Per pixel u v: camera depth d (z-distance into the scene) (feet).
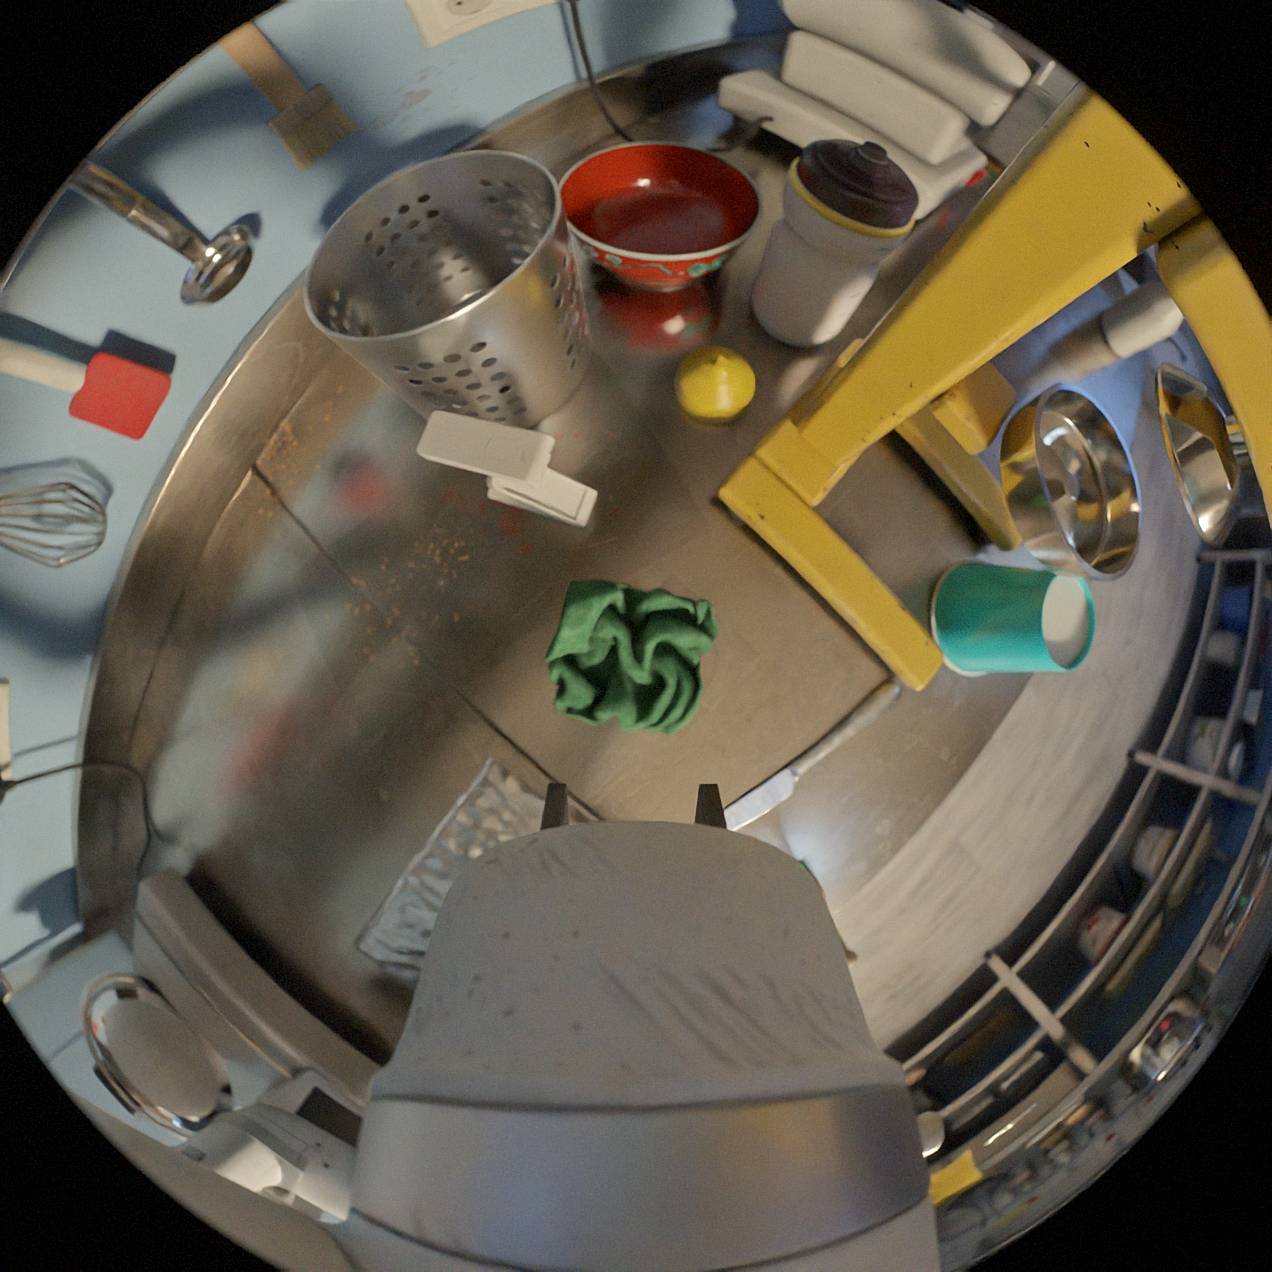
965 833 3.958
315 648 1.160
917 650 1.001
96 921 1.150
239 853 1.211
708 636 1.066
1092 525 0.518
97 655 0.896
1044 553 0.510
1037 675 3.853
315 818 1.186
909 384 0.574
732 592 1.115
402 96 0.522
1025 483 0.481
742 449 1.097
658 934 0.197
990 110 0.357
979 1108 2.259
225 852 1.215
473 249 0.913
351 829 1.182
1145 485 3.632
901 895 4.012
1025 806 3.919
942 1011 4.072
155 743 1.210
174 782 1.213
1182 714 3.119
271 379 0.975
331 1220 0.645
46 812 0.780
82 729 0.917
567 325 0.839
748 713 1.126
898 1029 4.100
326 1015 1.239
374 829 1.178
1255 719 1.722
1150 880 2.702
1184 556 3.624
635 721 1.079
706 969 0.180
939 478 1.079
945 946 4.025
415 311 1.006
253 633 1.167
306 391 1.128
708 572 1.115
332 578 1.149
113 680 1.000
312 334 0.980
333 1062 1.028
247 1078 0.986
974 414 0.533
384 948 1.201
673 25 0.605
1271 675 1.942
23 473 0.377
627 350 1.094
